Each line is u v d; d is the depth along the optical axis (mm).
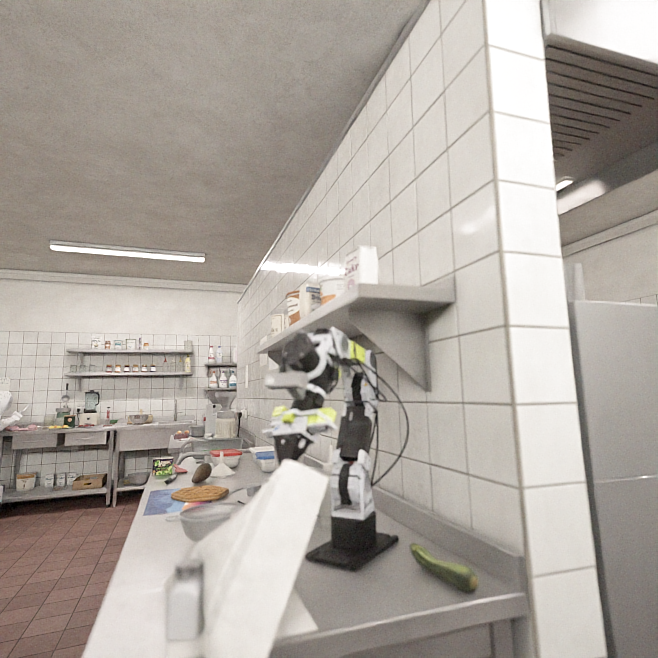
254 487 1523
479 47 947
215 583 641
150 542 1075
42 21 1995
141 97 2483
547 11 984
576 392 901
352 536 949
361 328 1059
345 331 1430
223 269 5836
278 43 2121
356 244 1576
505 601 759
